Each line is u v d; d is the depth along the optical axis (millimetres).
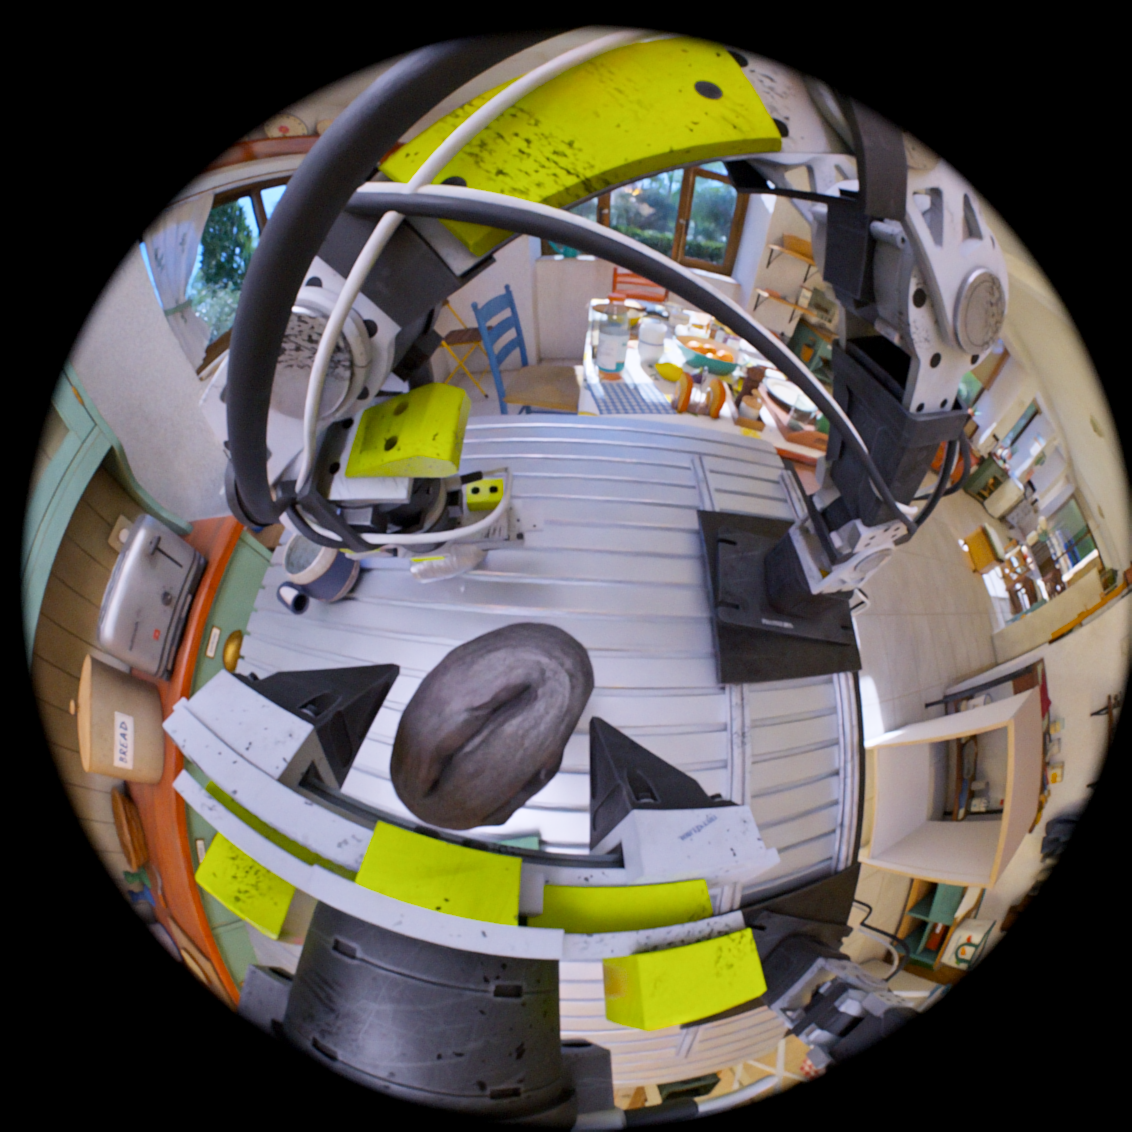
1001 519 1986
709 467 472
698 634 346
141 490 212
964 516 1835
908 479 109
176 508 389
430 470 116
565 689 109
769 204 738
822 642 312
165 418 259
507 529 251
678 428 517
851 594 260
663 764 101
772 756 288
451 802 102
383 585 365
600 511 422
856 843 205
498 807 102
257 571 477
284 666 304
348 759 79
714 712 305
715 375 837
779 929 143
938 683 1051
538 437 493
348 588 341
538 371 1360
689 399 649
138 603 160
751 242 1129
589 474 453
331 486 111
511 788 104
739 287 1502
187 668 255
